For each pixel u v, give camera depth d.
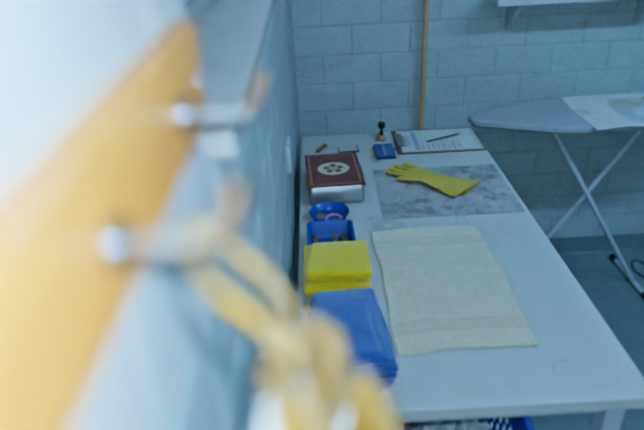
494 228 1.639
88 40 0.236
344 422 0.296
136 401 0.270
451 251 1.538
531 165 2.805
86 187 0.193
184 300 0.372
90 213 0.195
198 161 0.435
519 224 1.651
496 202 1.765
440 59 2.542
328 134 2.700
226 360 0.507
